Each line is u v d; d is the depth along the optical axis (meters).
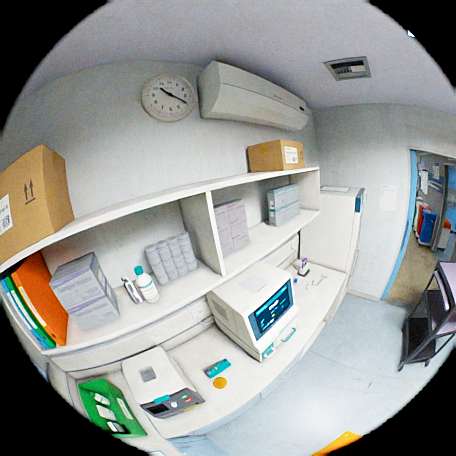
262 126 1.027
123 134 0.491
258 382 0.513
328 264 1.361
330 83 0.826
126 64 0.363
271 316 0.660
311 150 1.606
